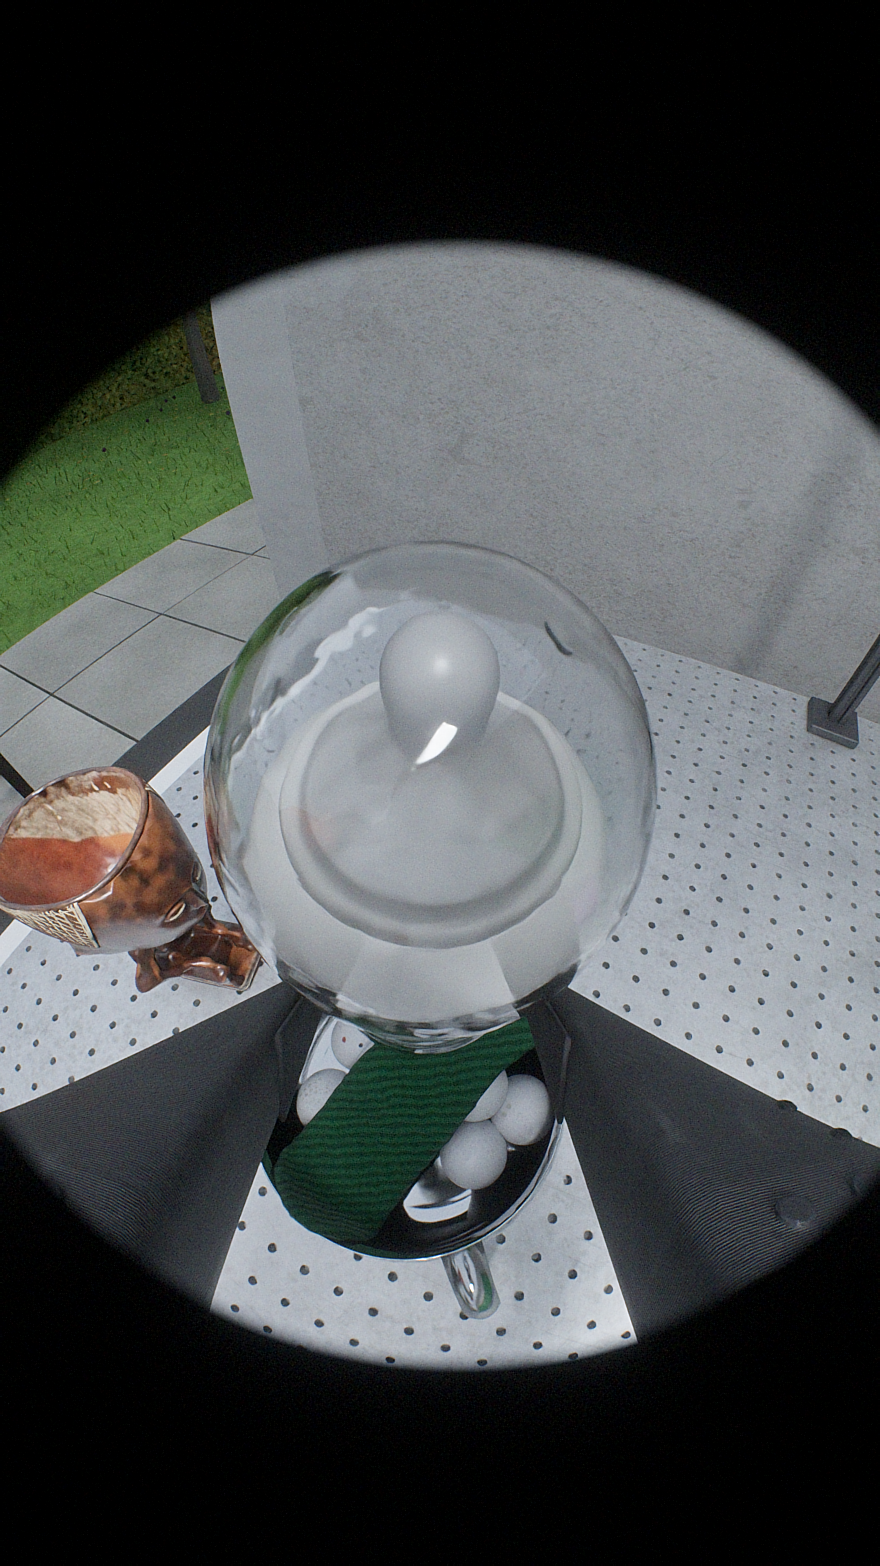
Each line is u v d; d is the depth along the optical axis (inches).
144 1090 2.29
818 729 21.13
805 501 36.11
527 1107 11.29
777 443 34.12
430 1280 10.34
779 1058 13.32
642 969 15.09
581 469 43.28
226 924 14.36
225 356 49.08
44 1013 13.92
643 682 23.45
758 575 42.39
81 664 73.97
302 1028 3.79
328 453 53.84
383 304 38.98
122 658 74.51
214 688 69.34
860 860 17.36
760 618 45.07
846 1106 12.34
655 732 21.41
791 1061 13.25
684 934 15.77
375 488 54.69
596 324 33.78
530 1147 12.02
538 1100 11.44
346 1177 10.34
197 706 67.04
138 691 69.34
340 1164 10.47
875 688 43.64
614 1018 3.59
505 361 39.06
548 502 47.06
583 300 32.68
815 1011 14.09
